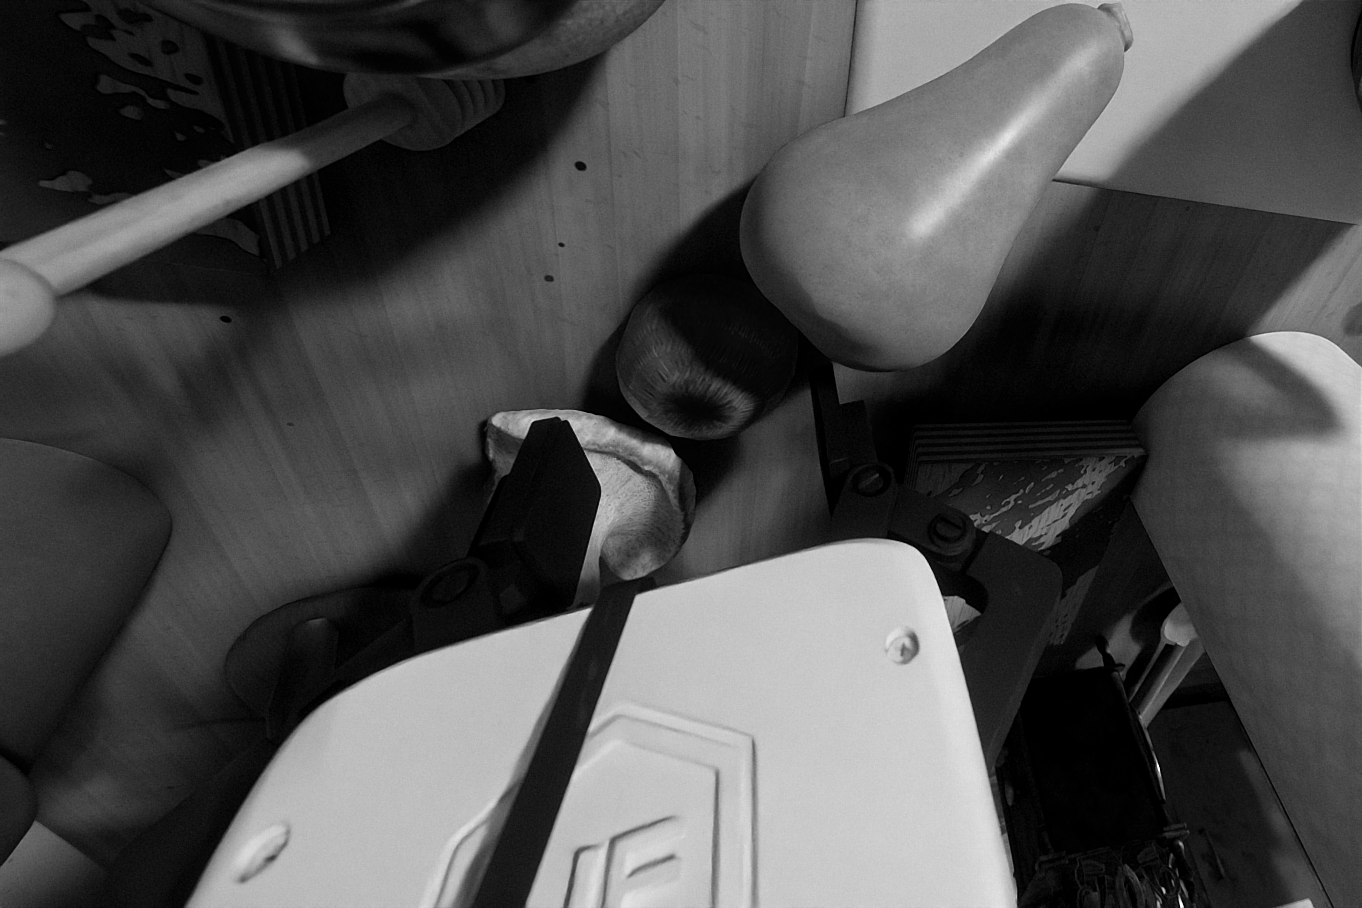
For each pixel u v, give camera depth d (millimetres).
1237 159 211
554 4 86
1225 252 233
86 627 168
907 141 138
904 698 90
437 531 228
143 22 116
